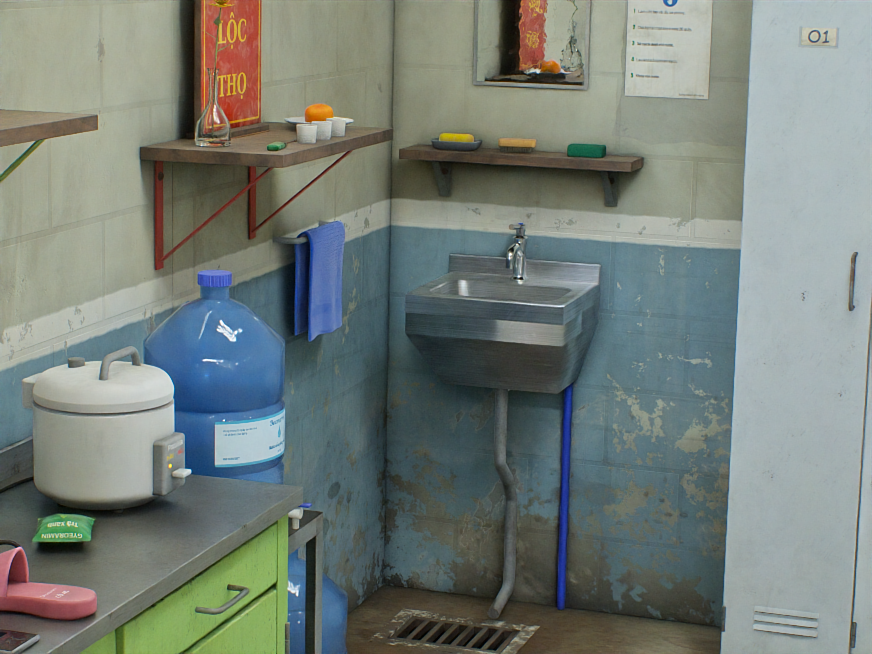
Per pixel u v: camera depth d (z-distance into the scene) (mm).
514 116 5180
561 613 5322
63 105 3629
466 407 5357
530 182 5196
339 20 4877
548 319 4865
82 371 3307
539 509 5341
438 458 5407
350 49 4963
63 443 3252
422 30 5219
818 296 4549
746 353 4623
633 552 5278
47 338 3642
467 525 5414
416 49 5232
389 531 5489
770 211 4551
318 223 4853
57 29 3587
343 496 5167
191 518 3286
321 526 3984
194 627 3155
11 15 3434
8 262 3490
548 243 5209
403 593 5457
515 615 5299
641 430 5215
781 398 4615
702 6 4978
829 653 4681
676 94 5036
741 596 4725
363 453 5284
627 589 5301
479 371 5060
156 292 4048
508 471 5189
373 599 5402
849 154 4473
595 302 5151
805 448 4617
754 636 4732
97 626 2792
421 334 4978
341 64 4913
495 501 5376
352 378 5161
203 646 3194
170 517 3289
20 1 3459
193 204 4180
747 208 4566
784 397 4613
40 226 3585
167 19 3998
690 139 5046
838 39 4439
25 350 3570
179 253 4135
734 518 4699
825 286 4540
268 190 4548
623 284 5164
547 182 5182
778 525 4668
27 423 3597
